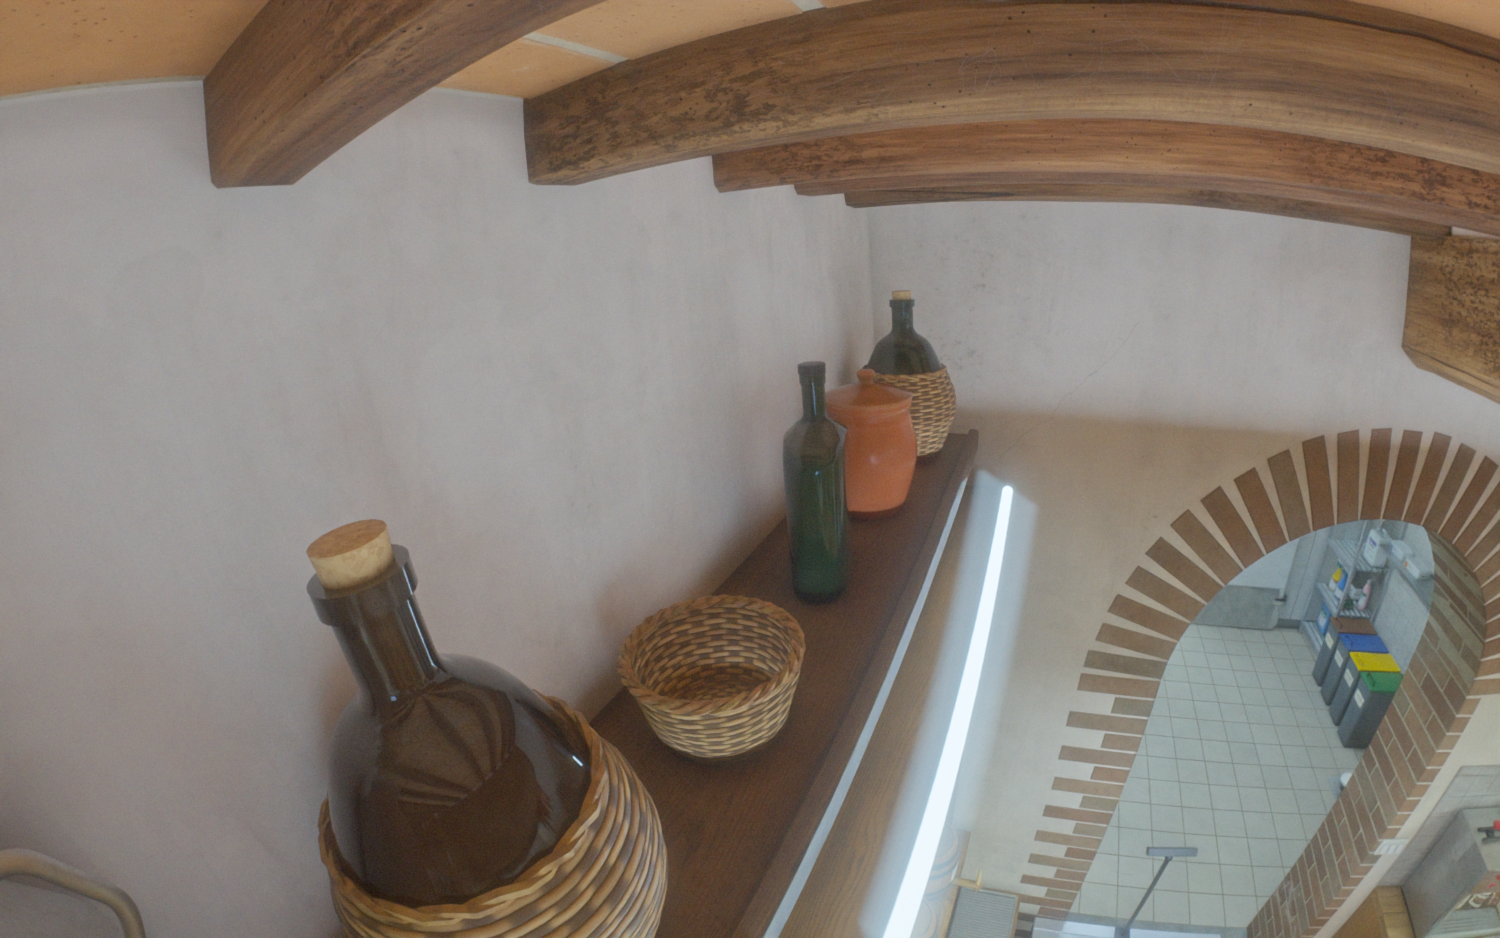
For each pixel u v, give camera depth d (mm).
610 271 570
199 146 215
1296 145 423
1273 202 848
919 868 527
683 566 743
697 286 718
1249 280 1035
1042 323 1281
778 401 967
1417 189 366
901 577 806
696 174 688
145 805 202
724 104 372
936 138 594
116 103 163
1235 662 3776
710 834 449
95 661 188
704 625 627
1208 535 1265
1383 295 887
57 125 137
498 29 165
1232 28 223
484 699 266
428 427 400
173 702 229
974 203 1244
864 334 1386
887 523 964
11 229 130
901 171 638
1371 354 944
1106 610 1454
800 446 708
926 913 1410
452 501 426
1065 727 1630
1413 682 1289
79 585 183
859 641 684
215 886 232
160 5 124
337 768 227
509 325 462
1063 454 1368
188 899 212
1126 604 1420
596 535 588
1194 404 1187
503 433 469
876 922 496
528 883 230
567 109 417
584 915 245
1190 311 1121
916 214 1308
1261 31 216
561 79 397
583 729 326
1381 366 939
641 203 600
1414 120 194
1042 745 1687
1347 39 191
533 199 464
